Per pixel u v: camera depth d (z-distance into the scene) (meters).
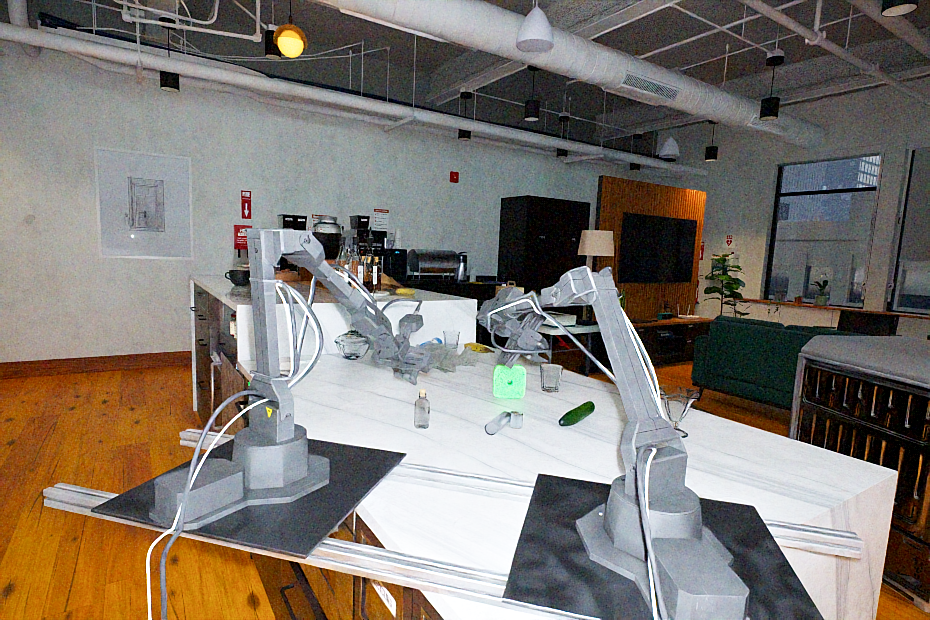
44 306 4.679
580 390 1.747
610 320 0.803
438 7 3.288
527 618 0.644
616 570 0.687
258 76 4.488
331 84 5.812
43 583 1.926
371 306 1.061
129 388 4.459
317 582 1.245
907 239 6.174
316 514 0.803
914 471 2.001
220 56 4.793
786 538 0.833
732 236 7.907
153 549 2.164
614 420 1.440
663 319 6.453
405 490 0.972
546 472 1.078
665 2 3.734
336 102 4.888
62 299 4.744
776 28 4.819
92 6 4.135
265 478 0.862
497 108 7.073
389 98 5.817
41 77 4.468
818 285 6.763
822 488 1.055
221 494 0.794
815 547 0.819
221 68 4.331
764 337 4.199
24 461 2.949
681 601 0.573
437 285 6.287
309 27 5.237
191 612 1.807
